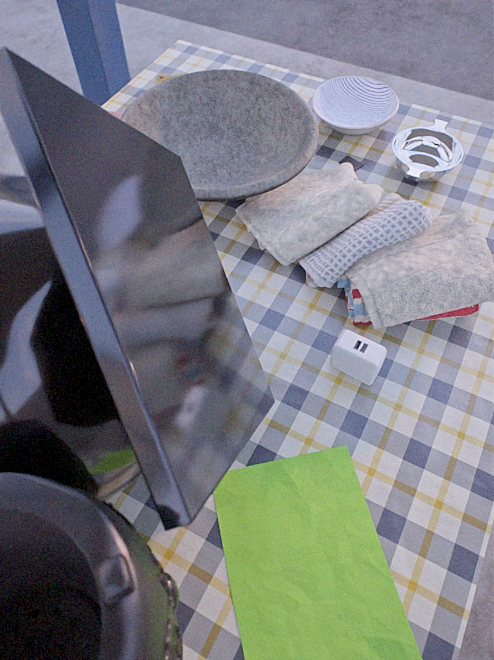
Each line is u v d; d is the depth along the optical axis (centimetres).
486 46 245.4
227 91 84.1
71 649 35.0
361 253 62.6
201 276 48.3
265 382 56.2
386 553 49.8
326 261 64.7
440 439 56.2
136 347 30.9
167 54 101.3
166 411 31.6
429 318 63.7
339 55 242.6
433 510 52.0
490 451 55.4
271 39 251.6
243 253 71.8
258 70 97.6
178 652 32.1
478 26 256.0
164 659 28.2
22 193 38.6
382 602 47.5
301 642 45.8
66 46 250.4
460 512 51.9
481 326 64.4
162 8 270.6
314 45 247.9
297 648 45.5
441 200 77.2
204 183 78.5
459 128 86.9
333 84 88.8
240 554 49.9
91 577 36.9
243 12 267.1
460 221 65.1
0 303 33.1
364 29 255.8
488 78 230.3
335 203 66.9
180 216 49.0
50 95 32.4
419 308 60.8
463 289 59.6
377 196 69.8
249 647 45.6
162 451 29.4
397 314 61.3
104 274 30.5
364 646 45.5
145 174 43.9
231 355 48.2
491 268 60.4
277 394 59.5
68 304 35.3
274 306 66.6
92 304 29.5
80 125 35.0
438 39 249.6
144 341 32.2
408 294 60.4
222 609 47.4
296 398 59.2
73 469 36.8
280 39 251.5
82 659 34.7
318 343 63.3
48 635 45.2
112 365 29.6
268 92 82.5
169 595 32.7
